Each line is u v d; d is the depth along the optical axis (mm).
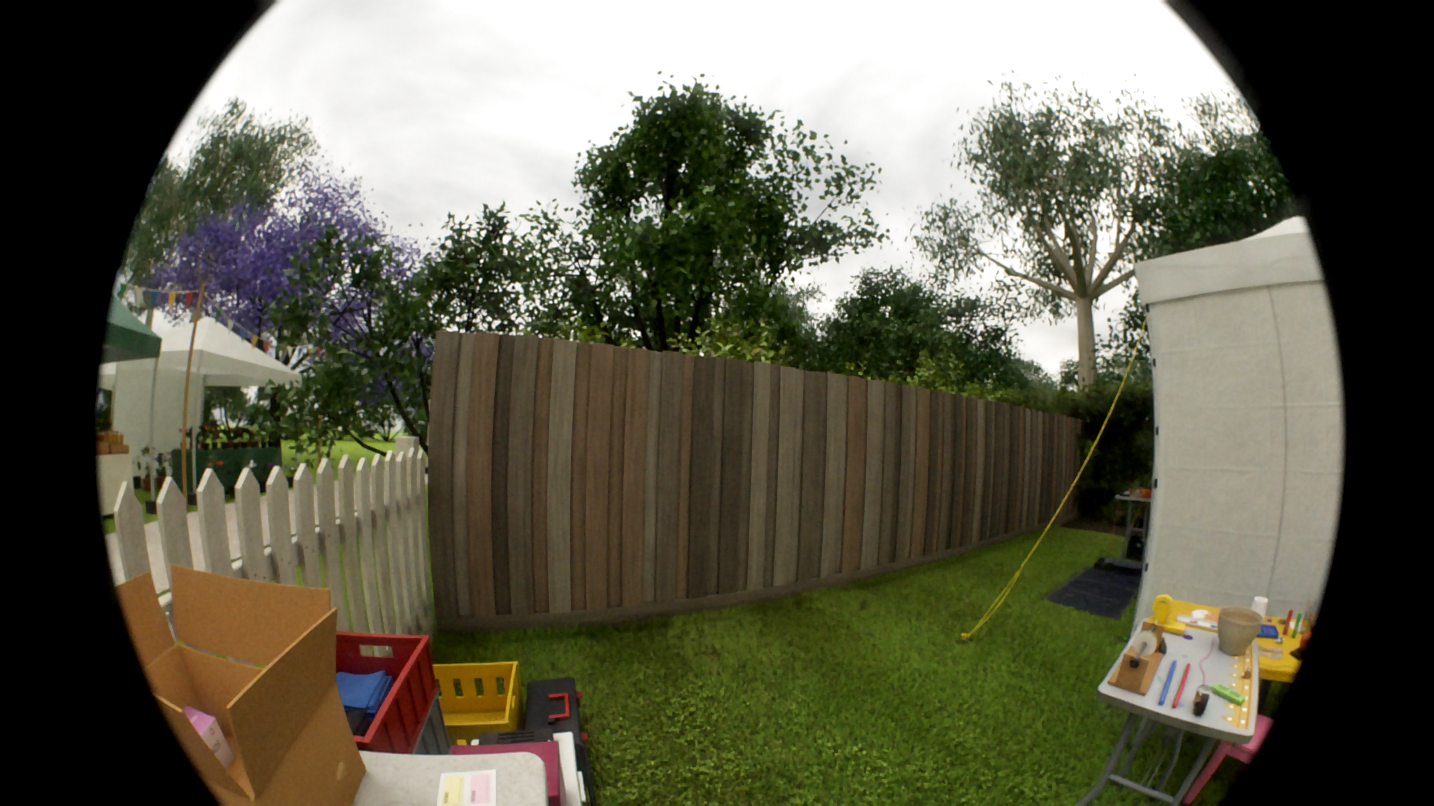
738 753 1142
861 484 2814
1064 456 4591
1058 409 5326
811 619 2233
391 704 486
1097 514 4837
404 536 1336
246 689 129
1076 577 2565
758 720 1326
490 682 1145
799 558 2560
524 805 314
